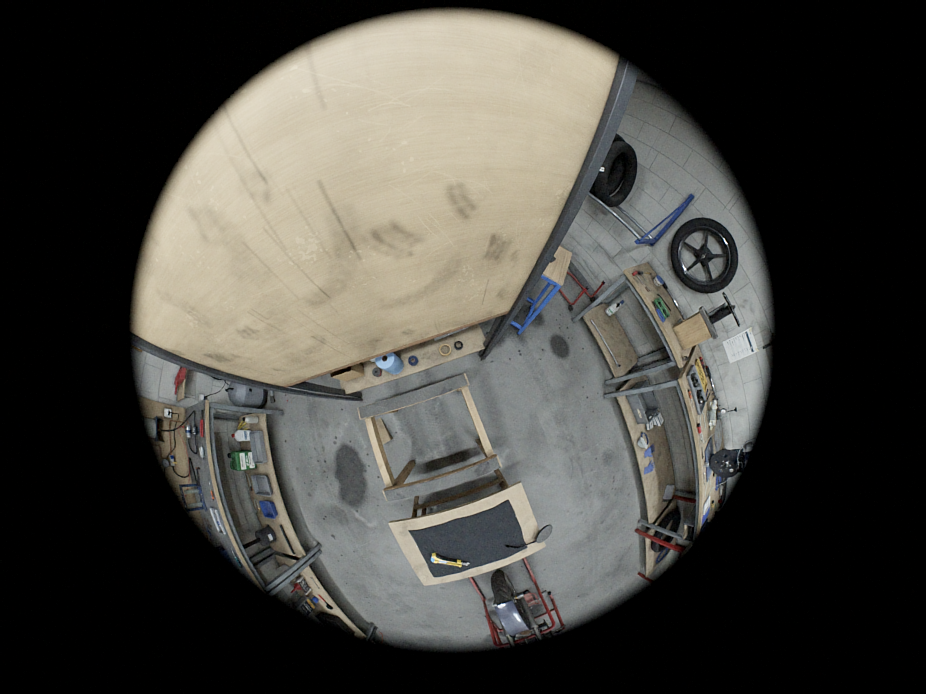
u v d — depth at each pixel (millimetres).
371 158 143
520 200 270
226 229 102
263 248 163
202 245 85
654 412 982
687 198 403
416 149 152
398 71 59
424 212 244
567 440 1239
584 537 751
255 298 218
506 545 532
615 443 1163
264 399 1256
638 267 963
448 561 477
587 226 1537
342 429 1284
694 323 539
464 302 556
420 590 566
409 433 1305
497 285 531
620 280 1030
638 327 1313
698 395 481
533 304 1674
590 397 1392
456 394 1449
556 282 935
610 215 1198
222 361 274
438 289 447
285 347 384
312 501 931
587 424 1284
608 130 118
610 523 760
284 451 1112
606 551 579
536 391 1447
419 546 537
